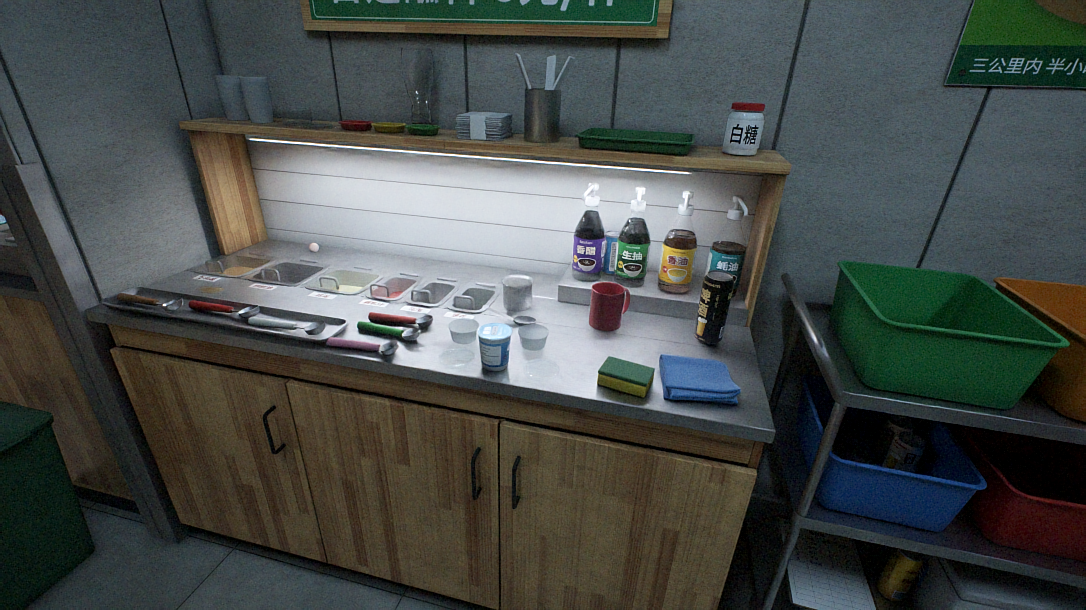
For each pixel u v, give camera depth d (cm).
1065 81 106.3
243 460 135.3
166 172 142.2
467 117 122.8
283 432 126.1
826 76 116.7
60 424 158.7
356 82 145.2
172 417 134.9
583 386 99.9
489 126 122.9
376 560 139.8
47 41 111.9
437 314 126.4
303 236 170.4
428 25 131.2
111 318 121.4
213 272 145.1
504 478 113.5
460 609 146.0
